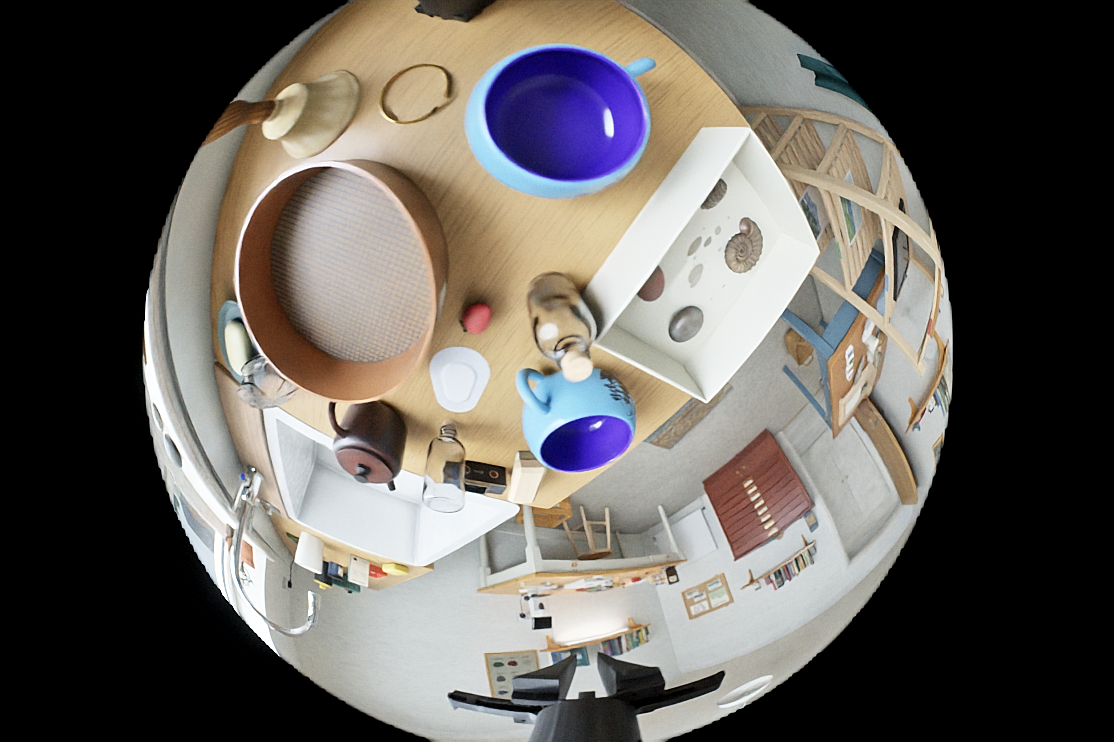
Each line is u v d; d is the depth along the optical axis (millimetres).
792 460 2163
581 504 2380
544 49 85
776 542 1818
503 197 190
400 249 194
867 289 556
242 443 281
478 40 107
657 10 351
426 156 161
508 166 126
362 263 194
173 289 65
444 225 194
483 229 201
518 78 127
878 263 498
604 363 290
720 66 501
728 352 255
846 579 731
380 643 856
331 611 828
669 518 3108
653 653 1687
